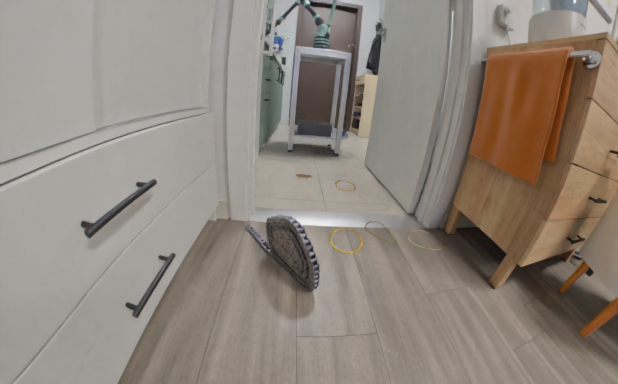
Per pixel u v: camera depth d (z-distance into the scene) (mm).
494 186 538
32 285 90
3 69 63
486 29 486
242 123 630
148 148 314
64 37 112
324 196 1036
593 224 367
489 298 437
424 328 388
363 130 2825
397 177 1049
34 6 68
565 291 366
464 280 523
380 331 393
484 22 476
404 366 305
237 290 480
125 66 248
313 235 735
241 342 351
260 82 1151
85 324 145
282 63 2616
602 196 309
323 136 1753
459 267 582
